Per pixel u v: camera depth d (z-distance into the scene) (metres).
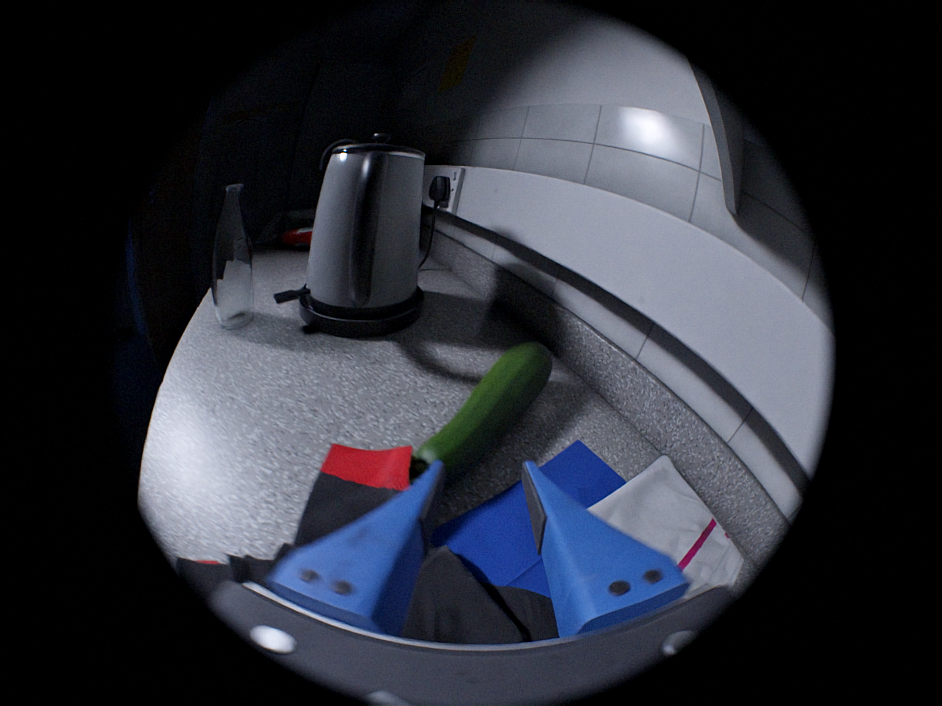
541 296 0.392
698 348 0.185
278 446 0.178
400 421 0.235
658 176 0.212
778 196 0.090
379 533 0.061
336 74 0.761
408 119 0.772
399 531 0.063
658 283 0.212
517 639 0.090
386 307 0.333
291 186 1.070
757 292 0.126
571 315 0.353
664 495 0.198
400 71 0.846
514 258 0.440
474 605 0.108
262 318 0.312
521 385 0.238
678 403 0.234
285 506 0.141
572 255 0.293
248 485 0.140
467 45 0.413
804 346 0.085
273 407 0.207
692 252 0.175
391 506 0.077
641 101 0.186
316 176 1.114
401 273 0.328
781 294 0.103
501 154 0.418
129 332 1.033
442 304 0.444
